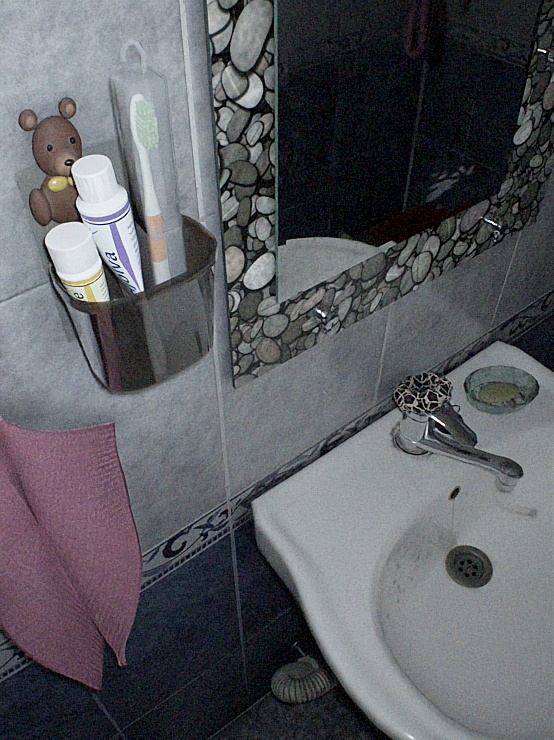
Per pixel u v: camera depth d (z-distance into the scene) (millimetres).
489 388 954
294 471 865
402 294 749
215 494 769
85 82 384
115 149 424
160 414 614
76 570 535
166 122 436
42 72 364
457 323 917
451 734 634
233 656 1143
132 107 358
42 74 364
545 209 884
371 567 772
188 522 767
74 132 383
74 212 411
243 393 683
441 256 754
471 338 980
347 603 740
